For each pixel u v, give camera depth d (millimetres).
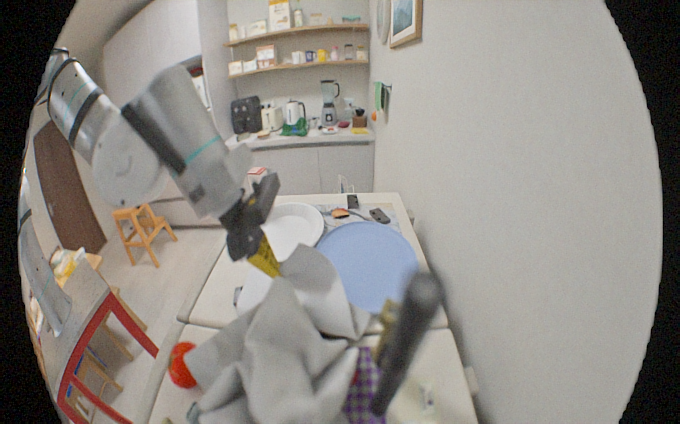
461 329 421
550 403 146
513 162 261
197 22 1107
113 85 1185
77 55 640
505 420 227
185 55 1229
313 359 263
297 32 1563
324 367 268
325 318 318
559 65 136
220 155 262
